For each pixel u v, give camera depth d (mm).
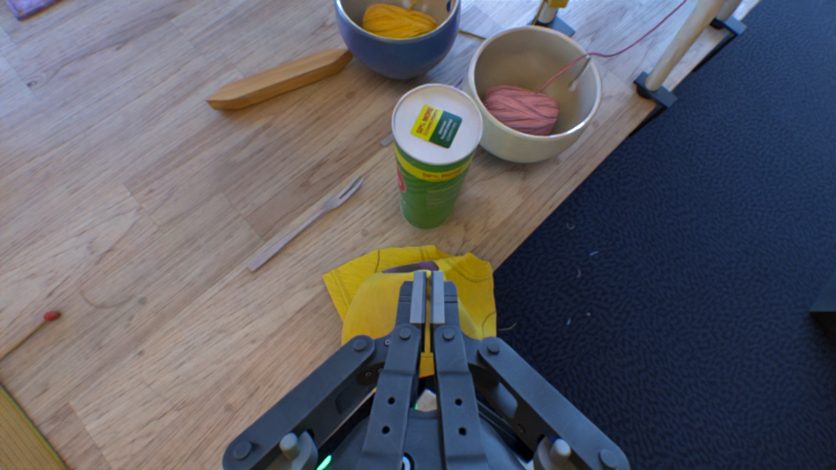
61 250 361
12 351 332
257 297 358
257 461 94
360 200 394
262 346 346
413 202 303
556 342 1088
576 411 105
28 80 413
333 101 427
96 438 317
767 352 1116
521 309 1110
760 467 1021
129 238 368
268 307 356
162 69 427
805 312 1159
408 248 376
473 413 100
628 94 454
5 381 325
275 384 337
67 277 354
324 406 111
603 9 493
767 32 1495
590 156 426
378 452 91
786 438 1047
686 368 1088
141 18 446
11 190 375
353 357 122
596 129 437
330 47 449
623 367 1078
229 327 349
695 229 1221
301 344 348
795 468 1026
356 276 365
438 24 429
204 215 379
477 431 96
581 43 474
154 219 375
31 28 433
